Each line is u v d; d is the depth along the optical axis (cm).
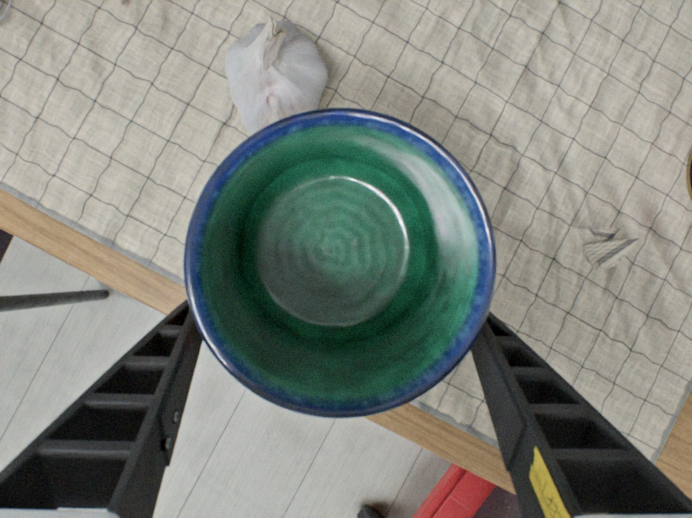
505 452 13.1
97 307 102.4
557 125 31.9
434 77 31.2
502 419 13.4
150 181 30.0
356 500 106.6
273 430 105.2
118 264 30.0
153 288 30.2
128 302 102.9
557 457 11.2
